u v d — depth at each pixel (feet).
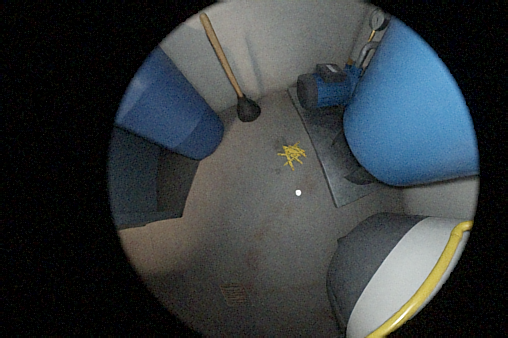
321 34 0.932
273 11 0.582
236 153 1.560
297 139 1.606
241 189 1.432
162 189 1.411
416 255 0.348
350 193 1.270
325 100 1.210
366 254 0.667
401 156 0.433
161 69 0.416
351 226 1.306
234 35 0.724
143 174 0.855
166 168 1.514
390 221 0.797
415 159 0.370
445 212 0.669
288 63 1.331
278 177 1.471
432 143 0.260
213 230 1.284
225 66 0.837
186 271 1.075
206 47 0.714
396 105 0.326
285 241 1.272
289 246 1.256
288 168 1.500
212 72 1.050
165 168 1.515
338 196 1.264
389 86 0.317
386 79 0.314
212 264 1.151
